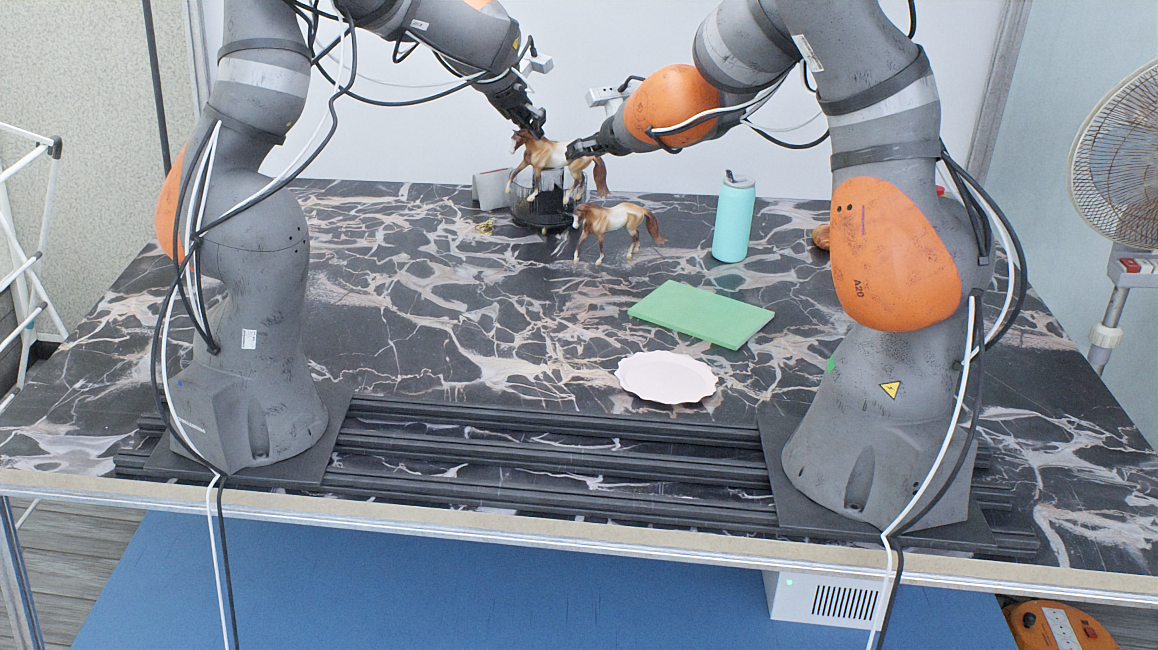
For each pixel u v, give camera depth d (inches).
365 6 64.03
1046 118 103.32
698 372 77.33
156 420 72.04
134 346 83.08
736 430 69.14
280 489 67.13
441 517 65.37
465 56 69.53
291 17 63.08
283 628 88.91
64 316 139.91
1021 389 74.47
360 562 95.55
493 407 72.22
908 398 58.32
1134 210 88.71
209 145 60.59
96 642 88.17
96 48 120.70
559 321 84.52
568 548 65.27
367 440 69.37
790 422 69.34
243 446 66.32
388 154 109.48
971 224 55.10
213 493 67.73
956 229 54.40
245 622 89.62
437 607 90.48
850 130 55.47
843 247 55.61
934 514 59.52
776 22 59.07
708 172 104.43
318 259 95.46
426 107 106.36
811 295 87.07
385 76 105.57
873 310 55.03
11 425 74.18
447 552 96.35
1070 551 60.30
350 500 66.05
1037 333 80.93
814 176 102.76
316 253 96.54
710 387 75.00
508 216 102.39
